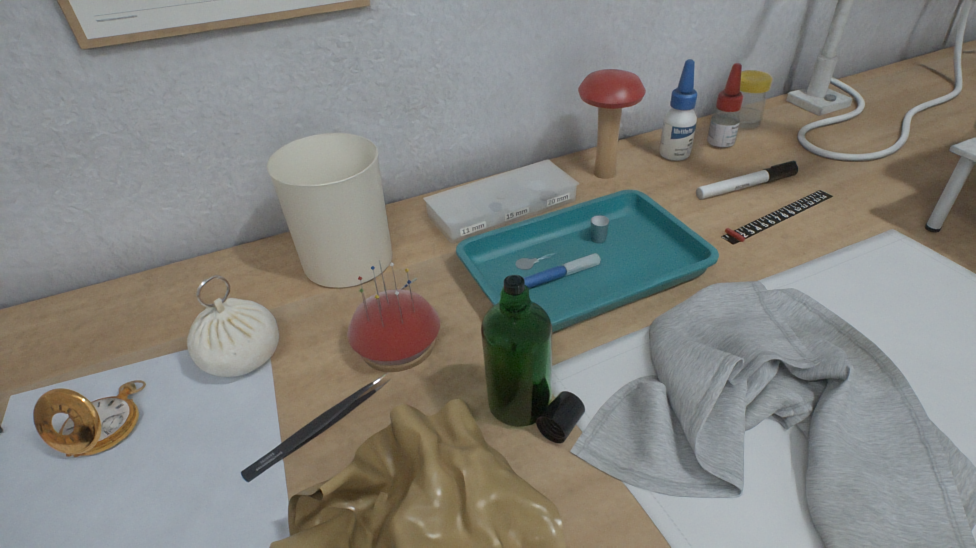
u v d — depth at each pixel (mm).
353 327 475
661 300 540
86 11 458
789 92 835
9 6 444
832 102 807
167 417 454
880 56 917
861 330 506
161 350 507
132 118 516
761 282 554
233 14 501
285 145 539
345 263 543
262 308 485
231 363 457
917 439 413
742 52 788
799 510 388
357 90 588
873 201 651
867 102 832
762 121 798
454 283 564
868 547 362
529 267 572
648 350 493
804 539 373
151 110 519
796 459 415
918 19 908
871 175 690
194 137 546
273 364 492
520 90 670
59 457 430
